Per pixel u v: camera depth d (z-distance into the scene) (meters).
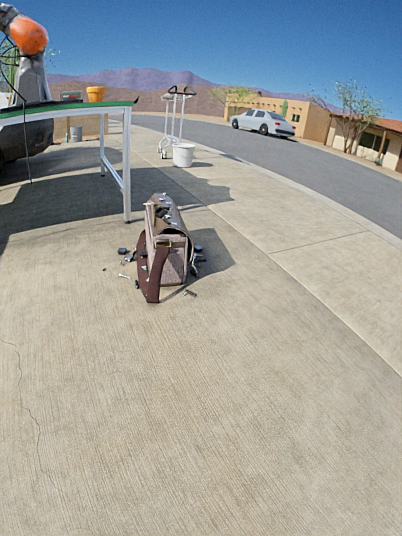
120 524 0.326
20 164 2.860
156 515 0.362
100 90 1.319
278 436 0.561
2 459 0.359
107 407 0.577
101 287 0.982
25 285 0.910
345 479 0.438
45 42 0.706
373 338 0.892
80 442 0.475
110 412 0.567
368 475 0.436
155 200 1.091
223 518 0.371
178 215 1.027
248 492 0.429
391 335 0.909
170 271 0.988
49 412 0.518
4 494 0.287
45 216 1.475
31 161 3.004
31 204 1.633
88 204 1.692
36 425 0.475
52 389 0.578
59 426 0.494
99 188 2.009
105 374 0.663
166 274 0.991
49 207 1.603
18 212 1.500
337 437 0.550
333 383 0.712
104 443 0.490
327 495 0.407
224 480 0.454
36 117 0.873
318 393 0.680
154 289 0.908
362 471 0.449
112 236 1.337
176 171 2.692
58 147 4.067
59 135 5.377
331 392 0.682
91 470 0.422
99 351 0.727
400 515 0.306
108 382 0.643
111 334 0.793
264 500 0.410
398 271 1.414
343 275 1.280
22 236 1.234
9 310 0.778
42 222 1.400
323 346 0.848
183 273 1.020
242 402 0.648
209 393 0.664
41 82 0.821
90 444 0.478
